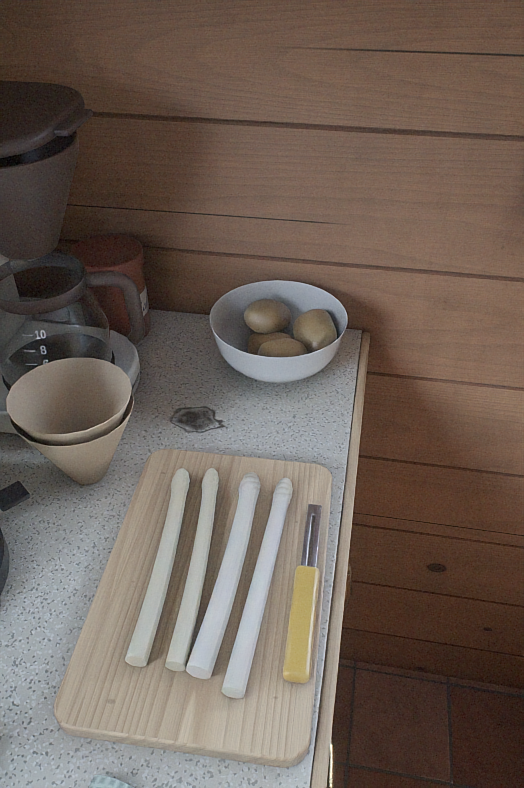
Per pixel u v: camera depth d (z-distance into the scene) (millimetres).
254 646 538
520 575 1205
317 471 699
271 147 785
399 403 999
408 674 1475
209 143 795
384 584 1295
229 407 801
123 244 859
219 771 491
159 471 699
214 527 643
